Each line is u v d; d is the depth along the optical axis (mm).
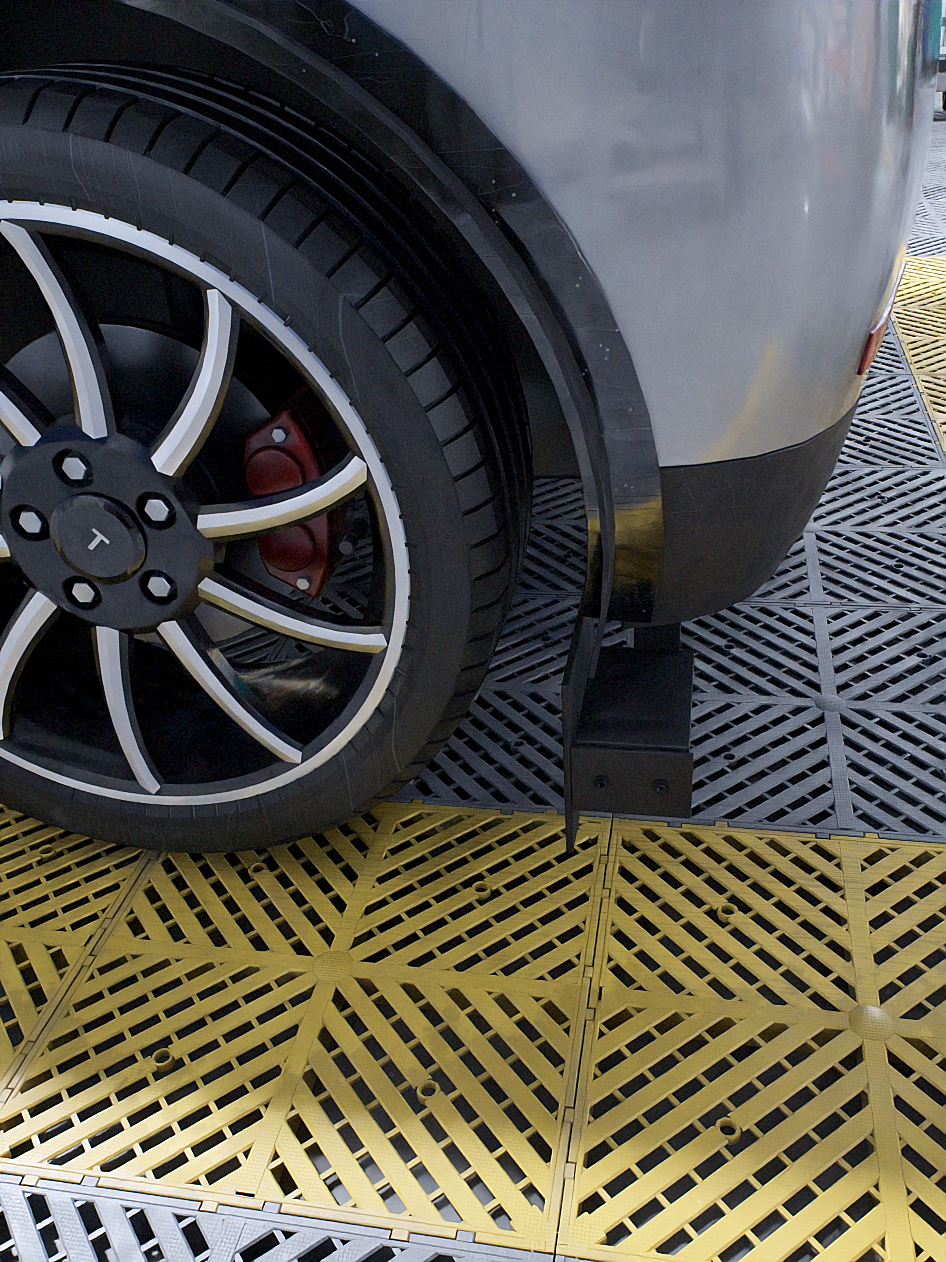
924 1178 716
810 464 838
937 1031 808
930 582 1345
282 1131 774
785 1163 733
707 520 822
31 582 900
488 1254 693
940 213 2939
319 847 1017
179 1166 791
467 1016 883
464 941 949
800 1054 835
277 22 649
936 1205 701
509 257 683
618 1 625
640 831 1006
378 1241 704
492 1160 745
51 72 742
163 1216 728
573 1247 693
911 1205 734
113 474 832
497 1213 746
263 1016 897
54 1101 843
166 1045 879
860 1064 789
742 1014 831
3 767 982
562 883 1000
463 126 663
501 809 1045
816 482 869
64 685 1020
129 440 821
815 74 655
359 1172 744
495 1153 751
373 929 928
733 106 652
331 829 1036
